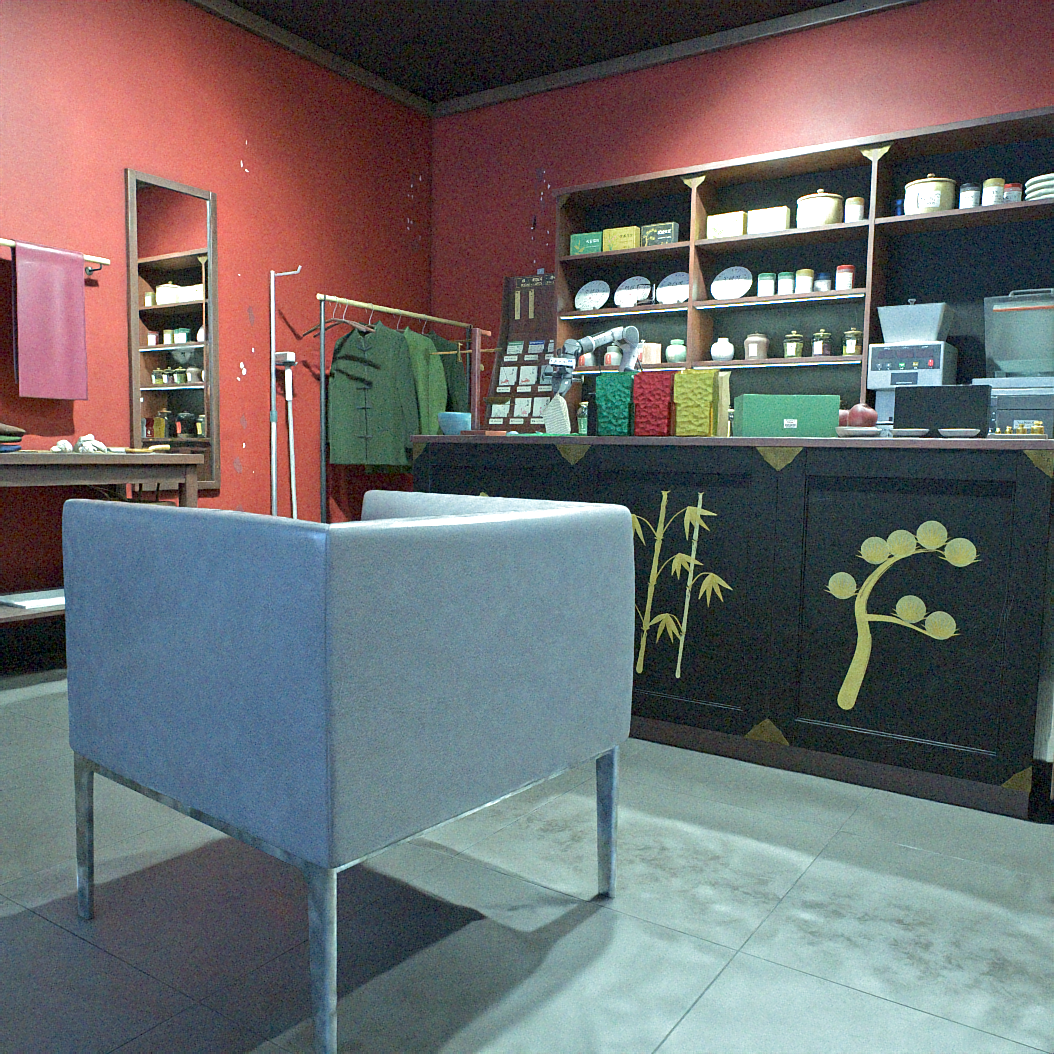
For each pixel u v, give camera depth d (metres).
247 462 4.334
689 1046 1.276
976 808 2.156
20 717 2.746
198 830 1.963
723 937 1.565
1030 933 1.596
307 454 4.640
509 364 4.967
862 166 3.970
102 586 1.442
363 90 4.795
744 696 2.439
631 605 1.635
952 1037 1.306
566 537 1.472
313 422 4.659
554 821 2.043
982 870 1.836
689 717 2.532
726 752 2.495
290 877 1.756
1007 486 2.066
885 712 2.247
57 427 3.569
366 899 1.676
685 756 2.496
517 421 4.814
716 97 4.318
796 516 2.329
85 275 3.622
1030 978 1.457
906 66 3.856
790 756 2.396
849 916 1.644
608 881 1.695
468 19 4.170
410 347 4.591
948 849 1.932
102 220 3.665
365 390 4.588
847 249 4.027
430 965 1.465
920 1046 1.285
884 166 3.795
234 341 4.228
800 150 3.839
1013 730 2.087
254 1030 1.295
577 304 4.622
